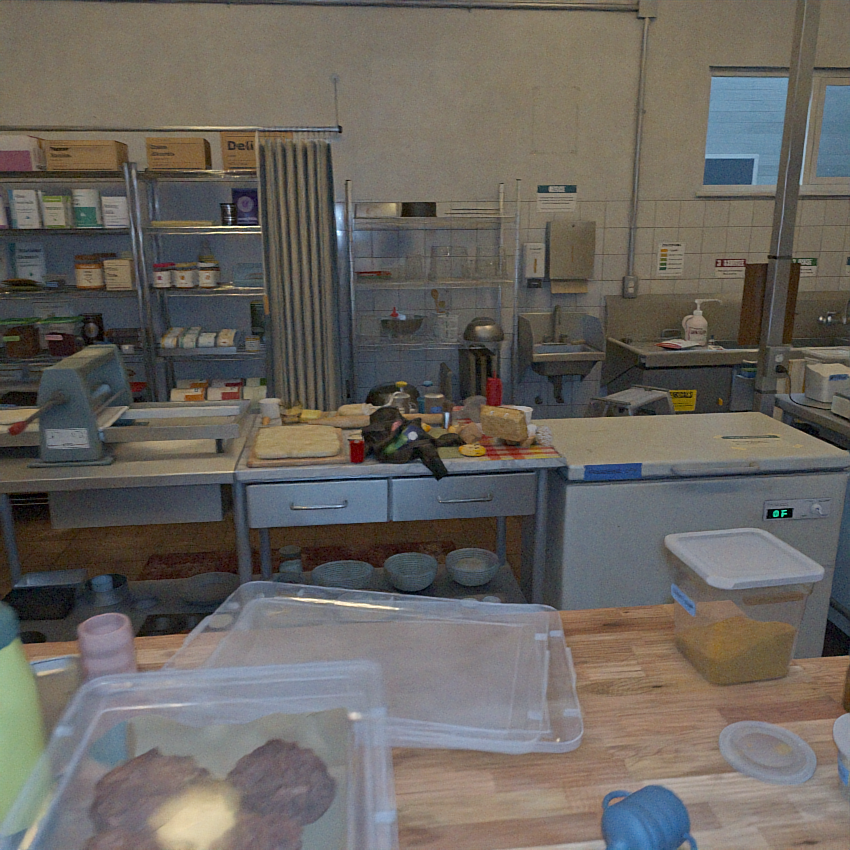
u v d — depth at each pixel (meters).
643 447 2.586
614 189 4.582
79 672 1.222
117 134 4.212
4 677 0.834
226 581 2.994
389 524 4.223
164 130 3.637
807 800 0.956
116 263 3.926
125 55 4.115
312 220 3.746
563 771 1.010
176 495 2.346
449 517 2.387
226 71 4.188
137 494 2.332
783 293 2.963
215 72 4.184
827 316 4.779
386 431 2.475
